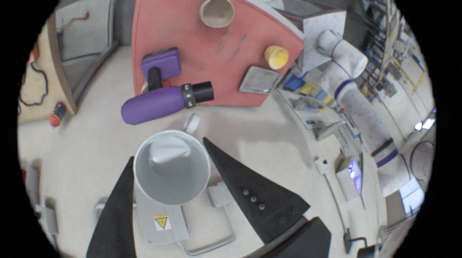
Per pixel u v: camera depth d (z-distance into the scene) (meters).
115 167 0.291
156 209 0.245
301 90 1.348
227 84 0.524
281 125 0.805
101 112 0.360
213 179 0.417
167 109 0.212
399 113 3.030
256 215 0.057
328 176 0.695
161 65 0.282
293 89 1.294
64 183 0.139
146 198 0.251
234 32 0.331
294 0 0.764
